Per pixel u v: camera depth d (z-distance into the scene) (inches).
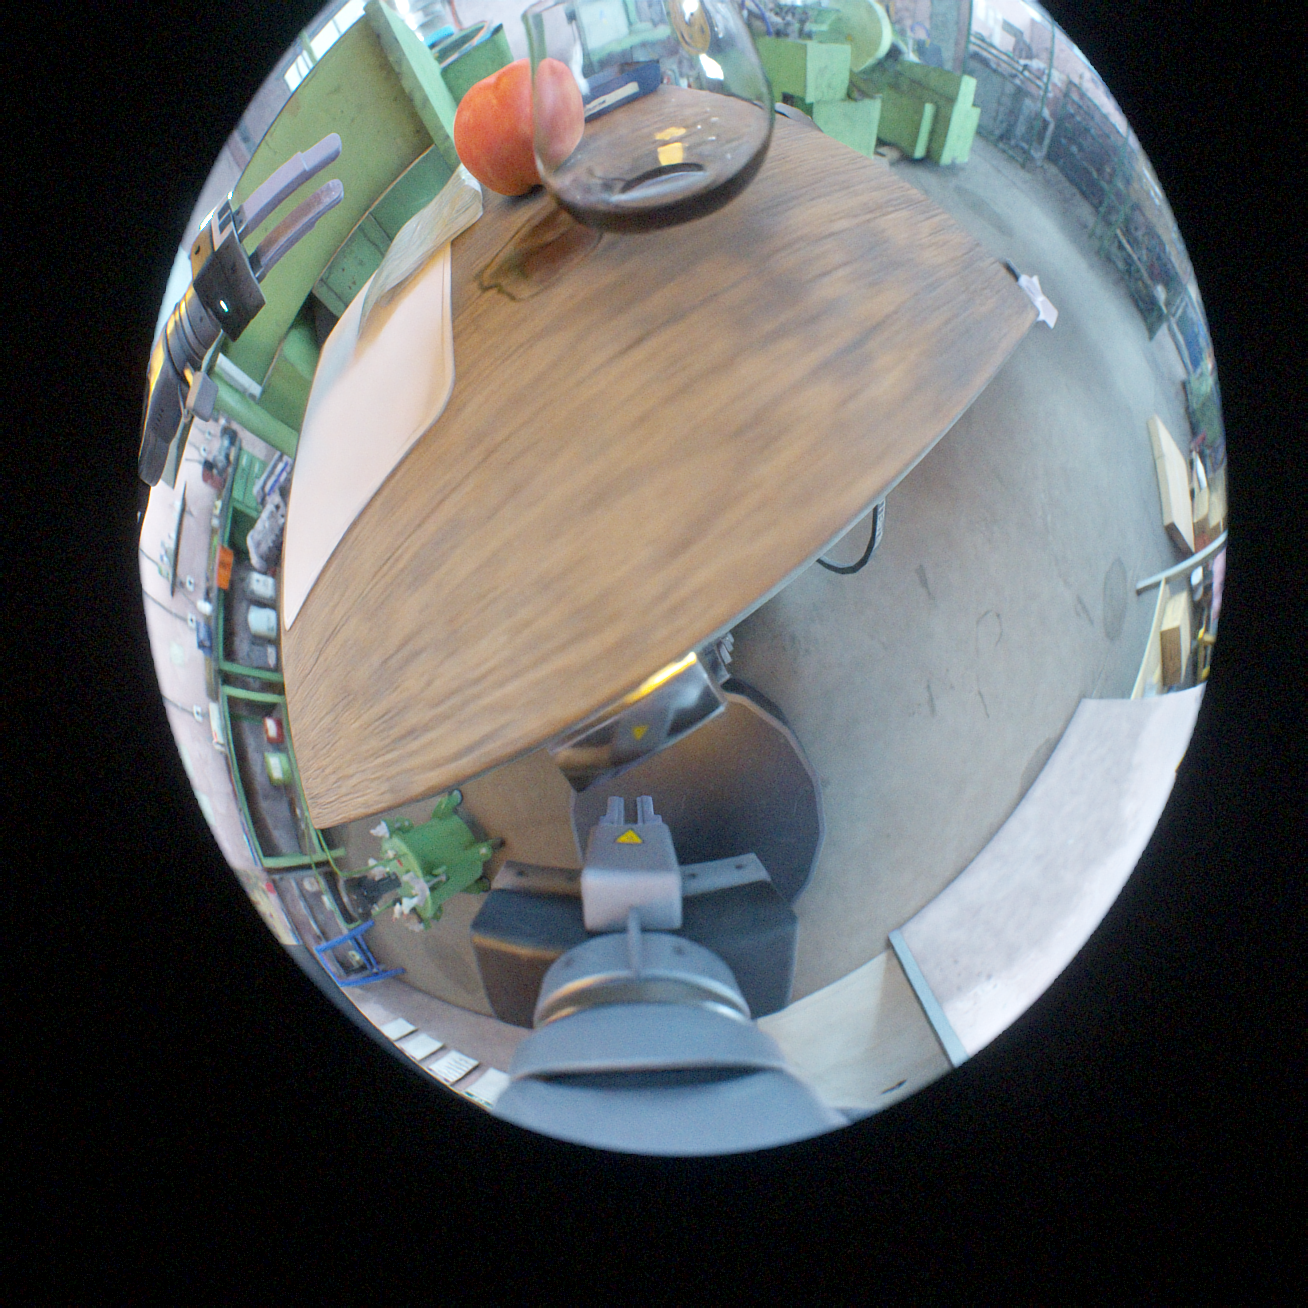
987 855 17.62
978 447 33.83
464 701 2.94
